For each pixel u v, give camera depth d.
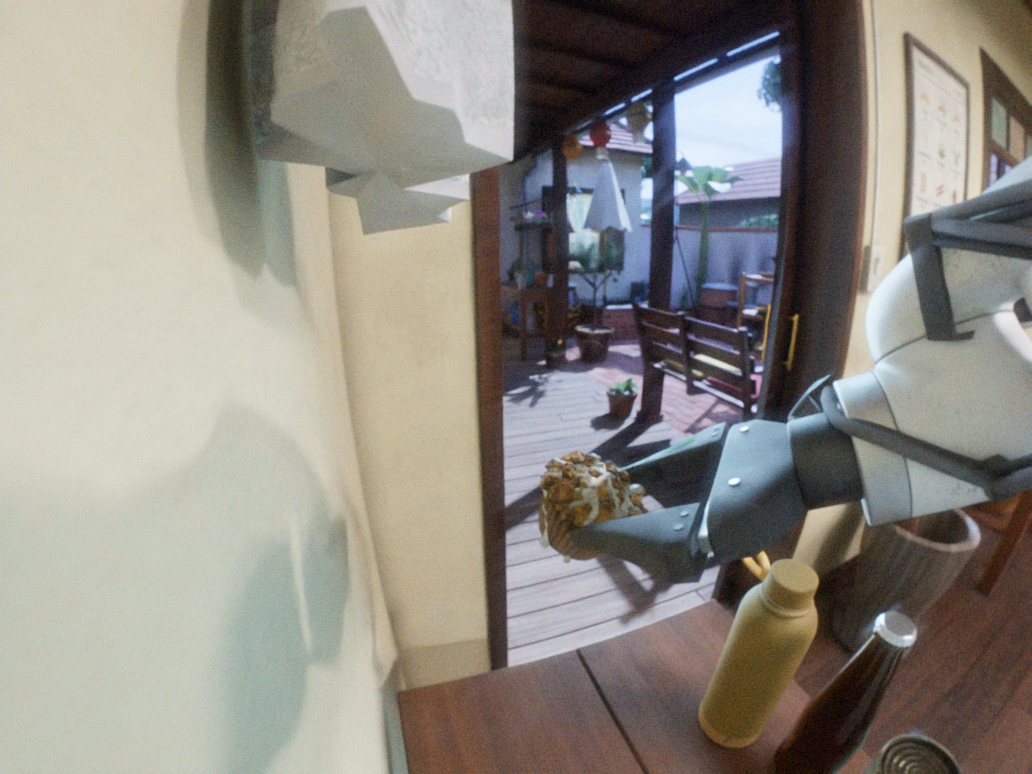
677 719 0.372
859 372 1.034
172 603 0.084
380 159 0.174
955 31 0.826
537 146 4.533
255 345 0.189
